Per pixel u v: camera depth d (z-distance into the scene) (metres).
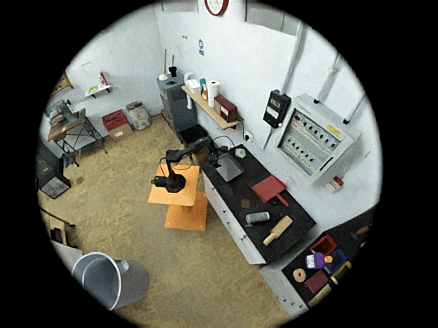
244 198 1.260
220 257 1.749
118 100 2.695
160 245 1.848
